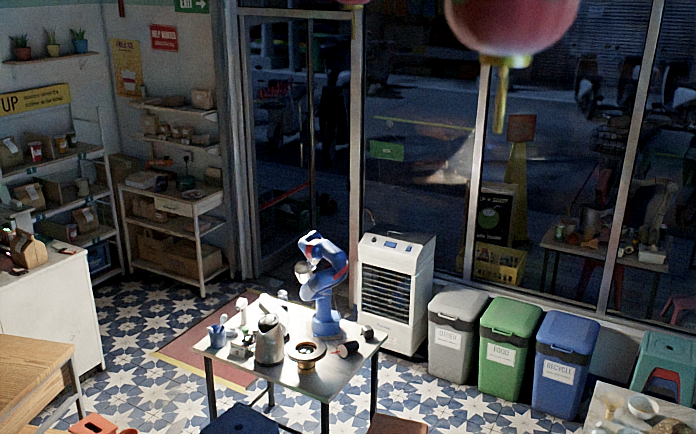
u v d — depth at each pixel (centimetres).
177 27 463.9
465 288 398.9
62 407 259.9
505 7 112.0
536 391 362.0
